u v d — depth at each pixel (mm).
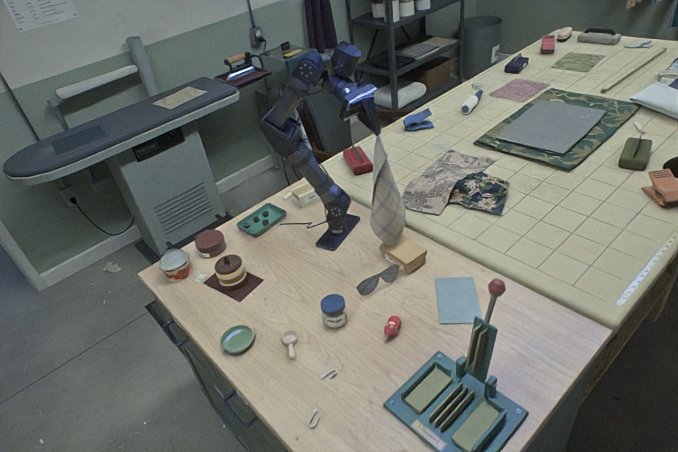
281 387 1135
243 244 1607
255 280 1449
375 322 1254
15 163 2322
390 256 1403
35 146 2462
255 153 3660
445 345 1165
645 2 3700
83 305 2783
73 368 2407
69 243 2966
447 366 1103
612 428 1793
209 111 2674
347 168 1872
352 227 1582
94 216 3007
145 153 2603
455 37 4758
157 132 2518
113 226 3117
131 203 2804
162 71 2945
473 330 947
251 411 1231
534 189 1589
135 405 2177
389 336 1211
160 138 2628
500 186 1555
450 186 1586
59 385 2333
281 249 1556
